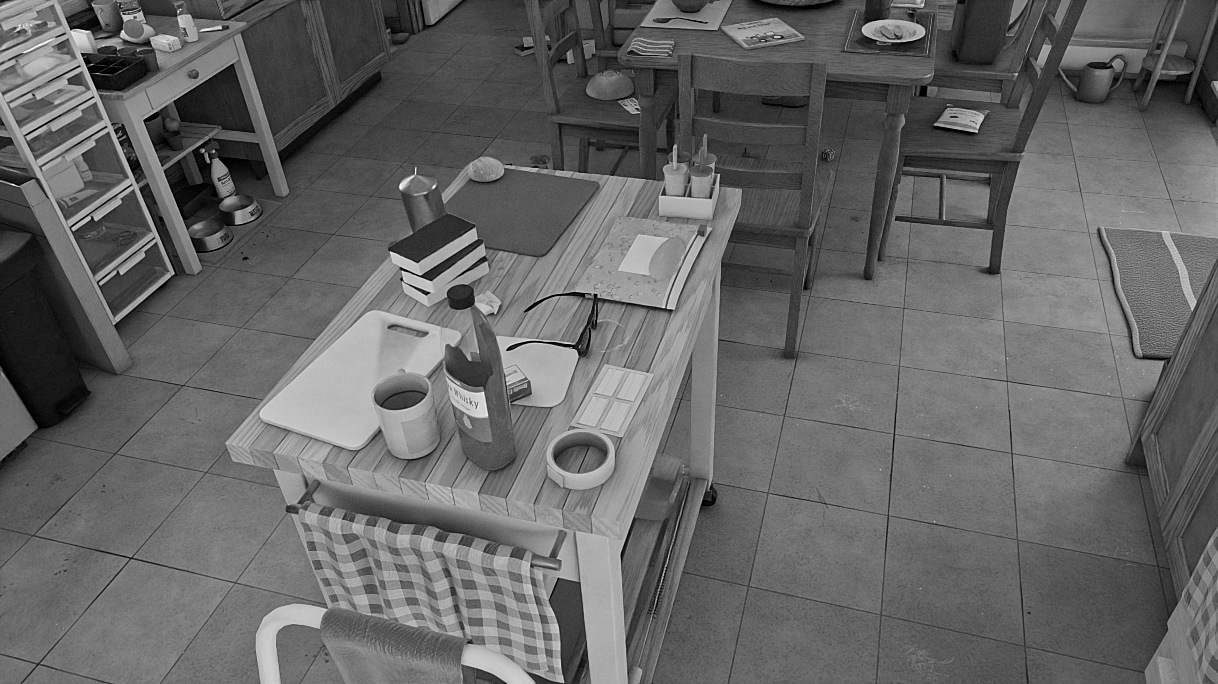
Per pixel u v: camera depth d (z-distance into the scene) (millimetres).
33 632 2157
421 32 5227
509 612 1324
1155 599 2089
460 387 1167
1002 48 3354
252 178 3908
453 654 1087
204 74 3232
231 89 3632
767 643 2040
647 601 1998
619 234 1688
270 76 3740
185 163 3805
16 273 2444
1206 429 1937
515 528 1318
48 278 2719
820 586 2152
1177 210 3371
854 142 3921
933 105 3130
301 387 1398
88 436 2678
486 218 1781
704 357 2029
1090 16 4169
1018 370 2720
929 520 2292
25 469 2583
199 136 3597
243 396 2786
